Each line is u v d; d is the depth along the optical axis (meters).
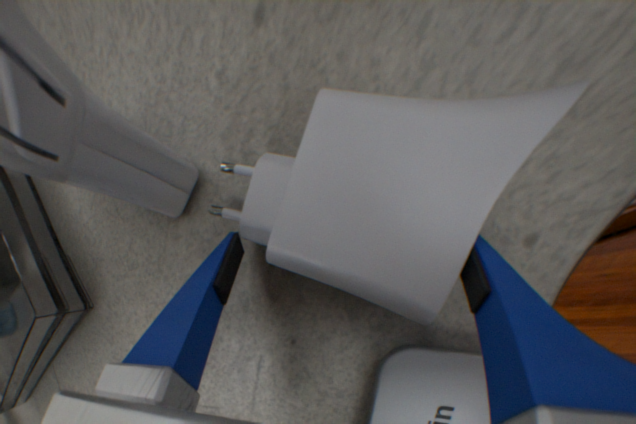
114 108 0.097
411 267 0.062
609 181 0.052
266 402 0.135
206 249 0.114
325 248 0.070
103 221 0.131
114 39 0.085
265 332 0.119
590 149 0.052
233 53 0.071
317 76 0.065
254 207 0.080
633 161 0.051
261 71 0.070
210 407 0.153
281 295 0.109
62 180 0.055
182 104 0.086
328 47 0.061
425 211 0.054
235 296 0.118
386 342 0.098
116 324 0.159
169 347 0.069
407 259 0.062
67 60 0.096
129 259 0.134
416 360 0.087
